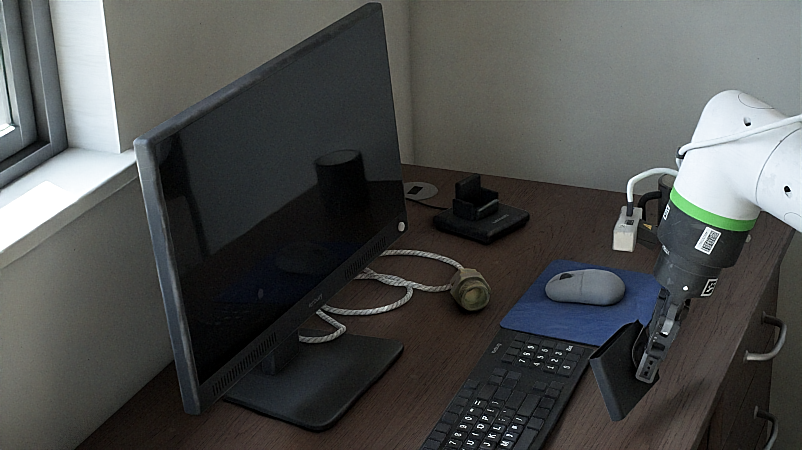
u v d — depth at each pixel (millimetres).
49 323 1776
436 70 2667
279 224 1842
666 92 2510
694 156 1740
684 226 1756
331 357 2011
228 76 2087
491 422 1839
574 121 2599
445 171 2610
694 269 1777
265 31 2168
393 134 2090
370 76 2018
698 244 1752
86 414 1876
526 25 2564
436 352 2039
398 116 2664
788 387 2637
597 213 2429
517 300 2167
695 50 2461
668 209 1782
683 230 1757
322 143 1919
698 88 2485
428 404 1919
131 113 1876
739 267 2237
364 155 2021
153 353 2004
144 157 1607
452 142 2712
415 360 2021
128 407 1939
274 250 1836
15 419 1741
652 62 2499
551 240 2344
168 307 1677
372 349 2026
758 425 2452
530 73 2596
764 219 2386
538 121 2626
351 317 2138
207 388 1731
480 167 2709
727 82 2461
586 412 1888
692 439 1824
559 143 2627
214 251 1721
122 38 1835
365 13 1996
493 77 2627
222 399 1948
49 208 1721
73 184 1783
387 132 2074
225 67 2076
